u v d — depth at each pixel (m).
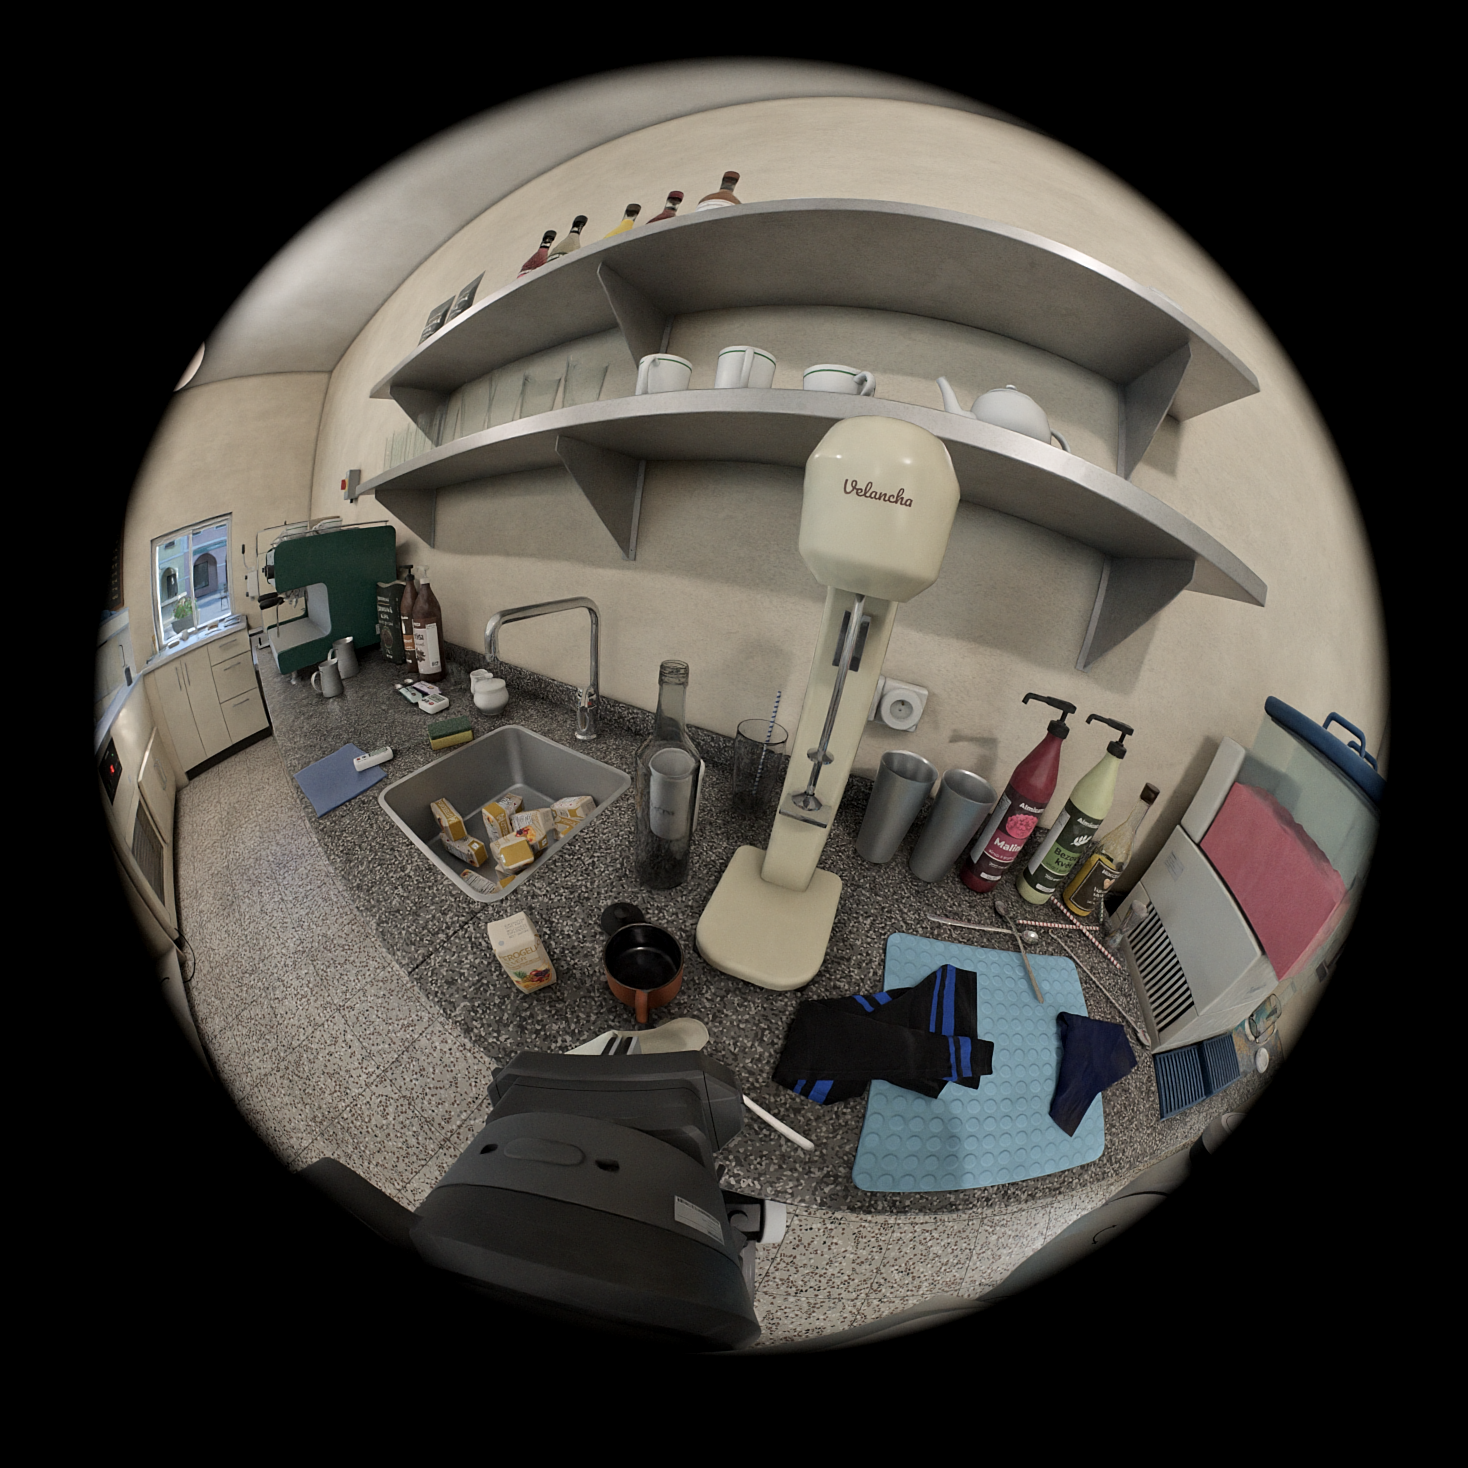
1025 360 0.338
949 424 0.266
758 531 0.606
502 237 0.437
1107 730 0.488
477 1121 0.452
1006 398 0.276
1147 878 0.437
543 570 0.789
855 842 0.605
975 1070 0.238
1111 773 0.386
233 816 0.764
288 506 1.274
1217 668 0.345
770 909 0.424
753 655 0.685
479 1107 0.496
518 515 0.765
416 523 0.838
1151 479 0.317
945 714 0.598
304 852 0.934
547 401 0.636
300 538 0.554
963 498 0.463
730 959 0.354
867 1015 0.317
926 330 0.379
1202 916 0.251
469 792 0.678
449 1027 0.687
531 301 0.375
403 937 0.284
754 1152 0.182
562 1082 0.100
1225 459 0.198
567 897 0.420
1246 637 0.288
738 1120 0.106
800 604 0.625
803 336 0.450
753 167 0.254
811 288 0.368
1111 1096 0.138
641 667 0.779
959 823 0.470
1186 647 0.374
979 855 0.502
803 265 0.311
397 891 0.333
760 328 0.464
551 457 0.588
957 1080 0.228
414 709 0.733
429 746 0.625
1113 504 0.230
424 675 0.856
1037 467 0.249
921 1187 0.127
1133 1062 0.165
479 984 0.277
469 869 0.564
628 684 0.806
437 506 0.866
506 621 0.497
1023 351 0.331
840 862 0.558
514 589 0.842
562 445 0.447
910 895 0.502
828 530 0.216
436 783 0.590
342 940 0.732
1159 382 0.178
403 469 0.541
